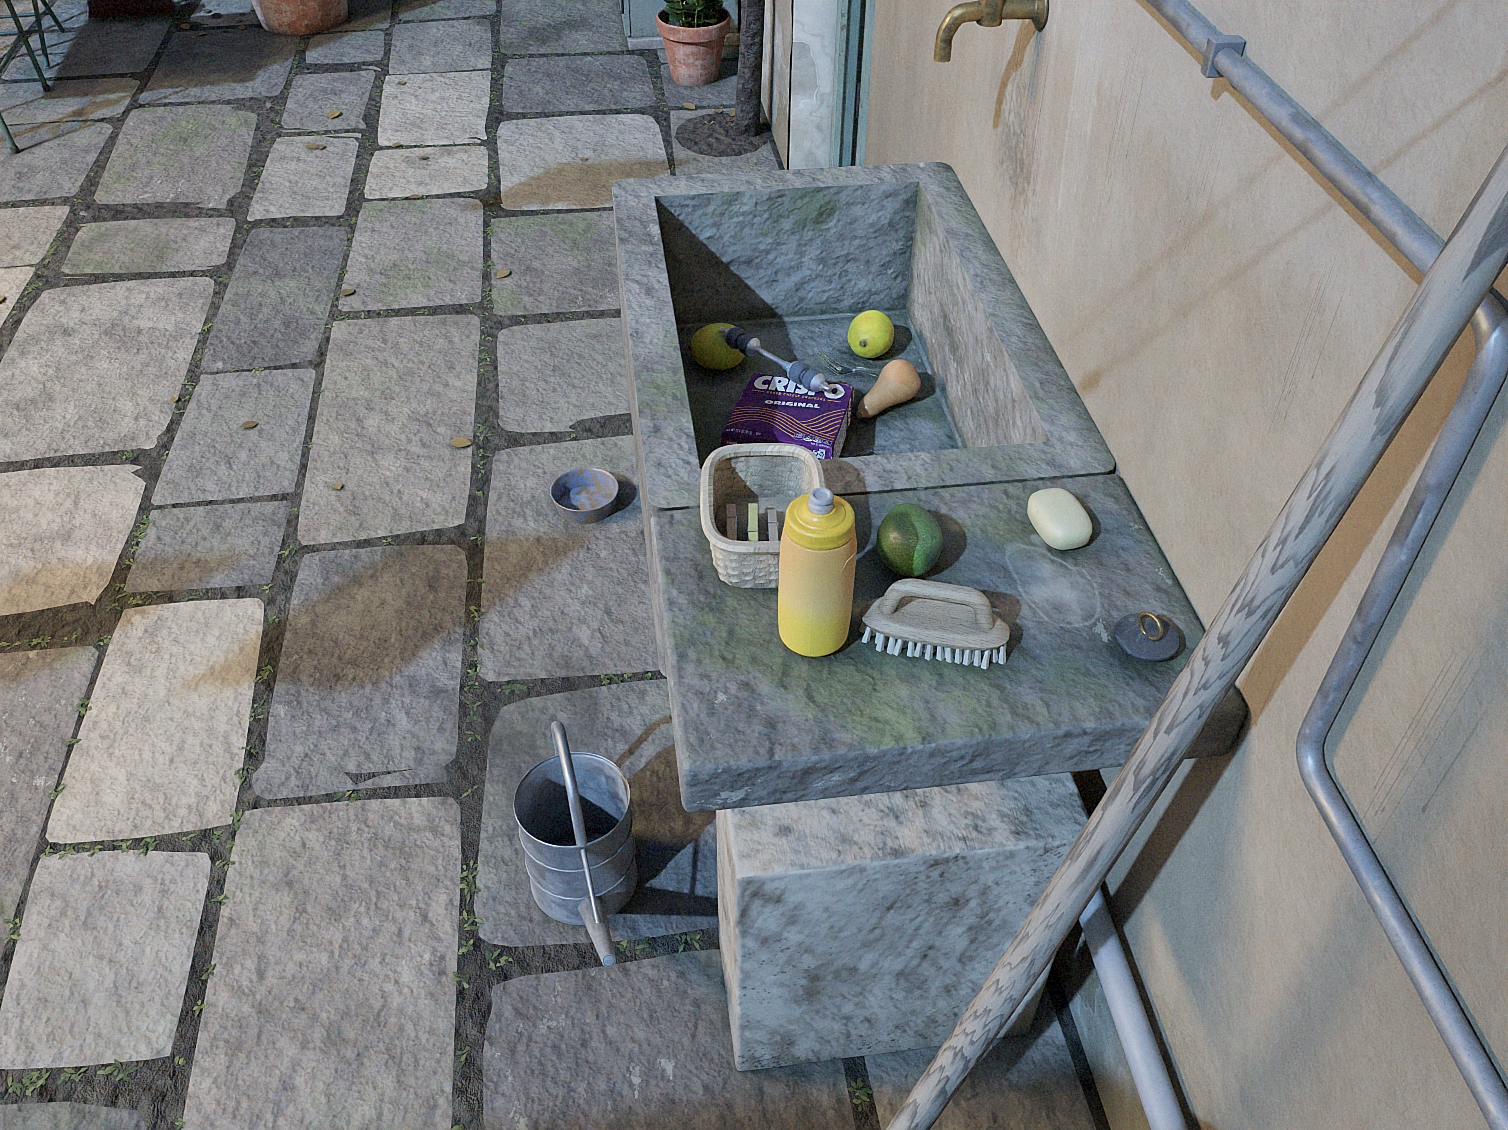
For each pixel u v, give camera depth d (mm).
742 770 1174
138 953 1894
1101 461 1498
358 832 2058
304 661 2334
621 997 1851
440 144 3927
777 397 1887
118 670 2313
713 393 2013
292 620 2411
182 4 4839
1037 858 1482
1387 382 730
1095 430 1543
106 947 1901
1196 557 1313
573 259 3408
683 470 1481
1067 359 1629
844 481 1468
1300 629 1120
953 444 1920
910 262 2128
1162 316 1341
